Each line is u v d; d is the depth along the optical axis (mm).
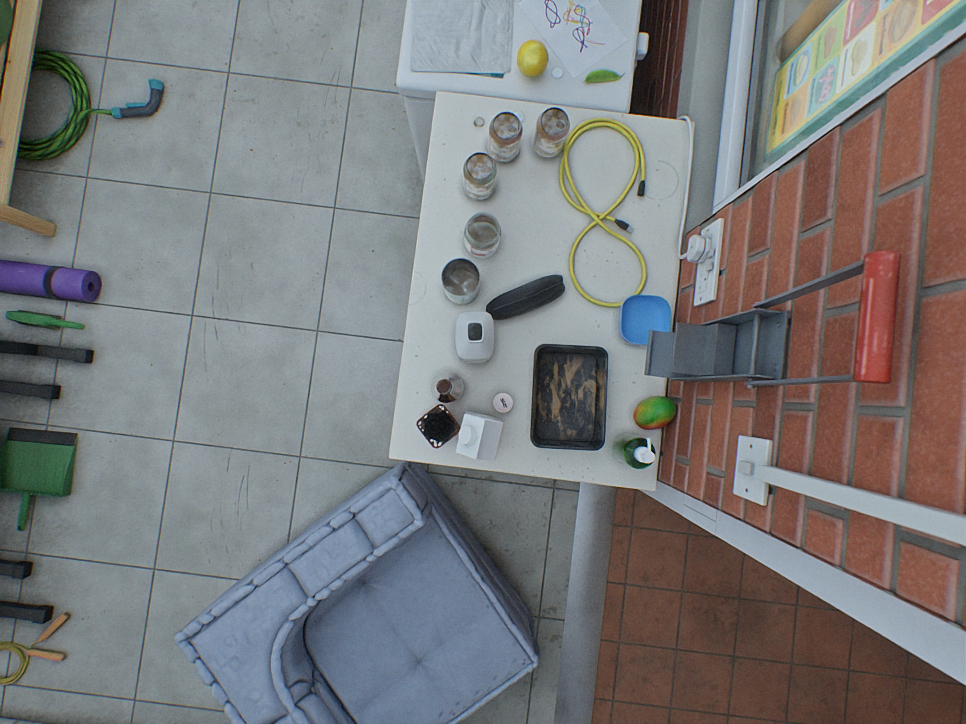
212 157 2177
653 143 1264
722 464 938
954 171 536
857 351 540
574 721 2060
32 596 2089
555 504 2112
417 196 2171
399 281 2154
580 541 2099
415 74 1322
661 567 2101
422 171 1852
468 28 1325
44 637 2060
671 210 1256
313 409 2128
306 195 2170
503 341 1240
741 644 2087
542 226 1254
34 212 2164
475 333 1237
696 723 2072
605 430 1186
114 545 2100
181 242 2159
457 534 1809
